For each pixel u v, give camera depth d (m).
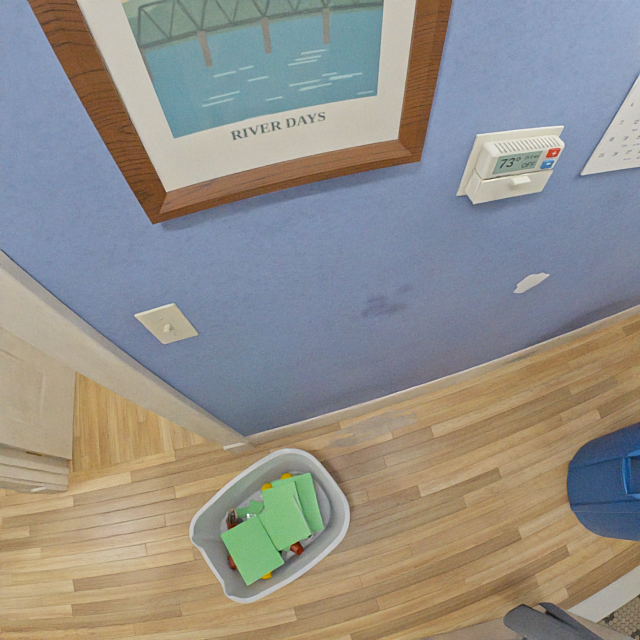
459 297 0.858
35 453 1.383
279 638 1.269
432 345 1.125
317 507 1.402
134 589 1.345
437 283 0.758
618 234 0.815
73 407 1.718
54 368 1.628
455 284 0.788
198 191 0.371
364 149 0.390
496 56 0.327
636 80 0.381
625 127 0.457
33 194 0.311
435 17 0.265
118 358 0.597
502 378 1.762
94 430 1.678
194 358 0.736
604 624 1.200
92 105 0.249
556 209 0.629
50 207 0.332
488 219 0.599
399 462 1.601
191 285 0.528
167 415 0.948
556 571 1.336
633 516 1.052
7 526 1.435
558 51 0.331
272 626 1.292
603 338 1.838
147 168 0.326
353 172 0.406
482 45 0.313
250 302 0.616
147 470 1.594
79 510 1.496
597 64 0.353
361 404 1.550
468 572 1.369
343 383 1.199
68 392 1.704
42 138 0.269
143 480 1.572
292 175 0.387
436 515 1.488
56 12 0.182
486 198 0.494
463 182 0.492
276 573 1.327
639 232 0.846
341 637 1.268
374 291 0.709
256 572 1.268
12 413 1.274
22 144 0.264
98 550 1.415
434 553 1.414
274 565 1.292
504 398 1.715
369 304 0.752
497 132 0.423
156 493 1.546
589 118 0.435
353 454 1.624
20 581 1.317
